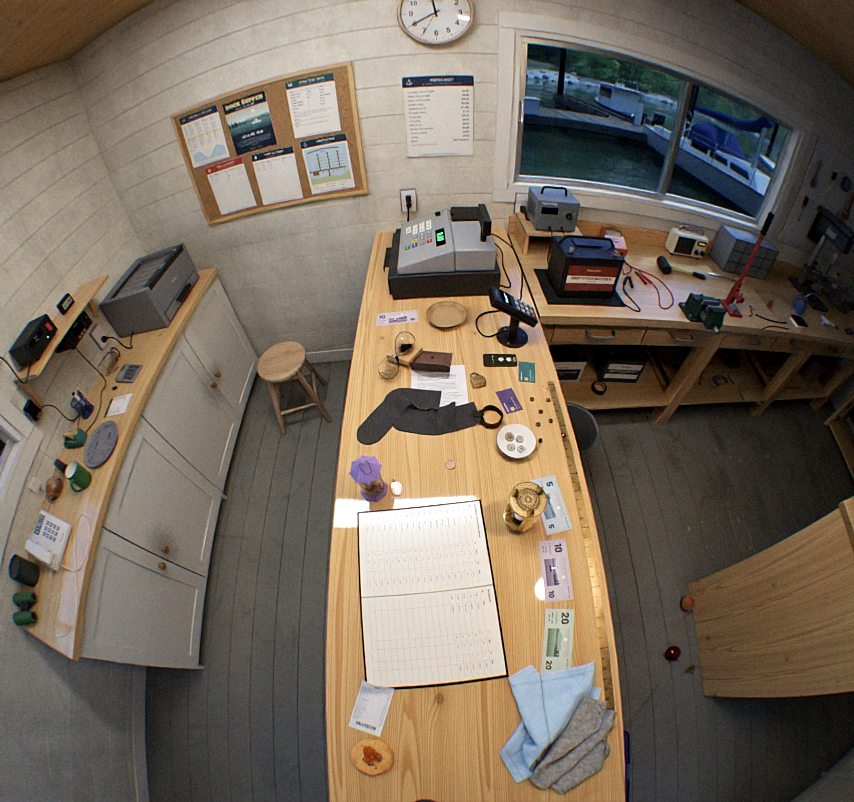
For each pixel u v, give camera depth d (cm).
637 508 179.0
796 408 211.4
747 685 88.3
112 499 99.0
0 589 56.0
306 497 190.4
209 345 176.1
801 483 173.9
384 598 75.4
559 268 132.8
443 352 119.0
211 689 126.3
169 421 140.9
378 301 136.9
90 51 52.5
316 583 163.3
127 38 57.7
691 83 95.0
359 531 84.8
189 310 151.7
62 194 85.0
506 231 174.0
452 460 96.6
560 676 63.7
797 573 79.7
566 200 137.9
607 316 134.1
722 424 206.9
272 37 83.4
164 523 129.7
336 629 72.3
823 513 157.8
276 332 223.2
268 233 165.1
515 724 58.6
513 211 163.7
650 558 162.2
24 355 75.7
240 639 144.0
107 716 85.0
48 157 68.2
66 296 95.2
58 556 75.6
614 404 192.9
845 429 188.5
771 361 207.7
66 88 57.8
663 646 134.5
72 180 88.1
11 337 74.0
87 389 122.5
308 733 118.9
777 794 59.9
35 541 73.6
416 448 99.3
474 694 63.3
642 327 143.0
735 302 135.5
